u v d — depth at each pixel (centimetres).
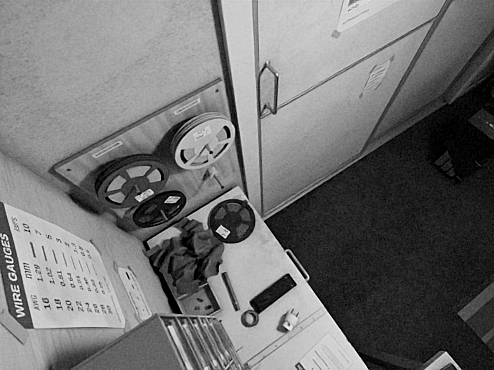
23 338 33.6
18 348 32.4
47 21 41.4
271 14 65.1
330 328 92.4
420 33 111.1
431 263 168.5
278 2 63.7
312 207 188.8
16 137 52.2
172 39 54.1
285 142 120.1
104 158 66.1
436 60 152.3
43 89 48.3
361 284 166.8
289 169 146.8
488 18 146.9
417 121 209.6
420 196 186.1
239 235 106.7
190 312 97.4
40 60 44.7
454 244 172.0
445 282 163.7
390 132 207.3
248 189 126.6
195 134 68.7
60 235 54.7
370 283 166.6
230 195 114.9
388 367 104.9
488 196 182.5
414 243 174.1
